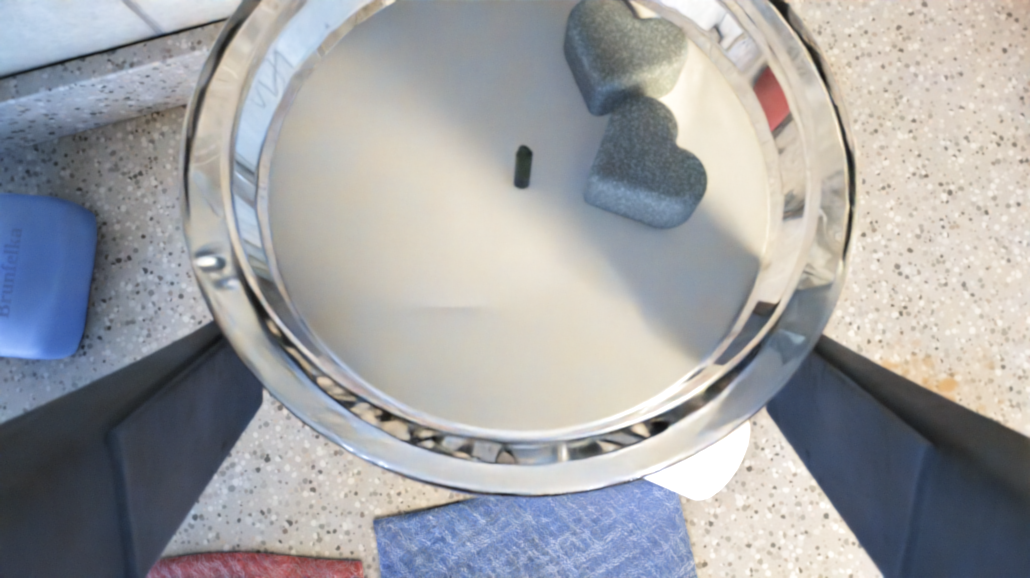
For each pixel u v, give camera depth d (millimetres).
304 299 104
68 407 74
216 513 469
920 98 498
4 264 444
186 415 86
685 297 107
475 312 105
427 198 110
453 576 463
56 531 63
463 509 467
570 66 116
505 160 112
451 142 112
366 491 470
